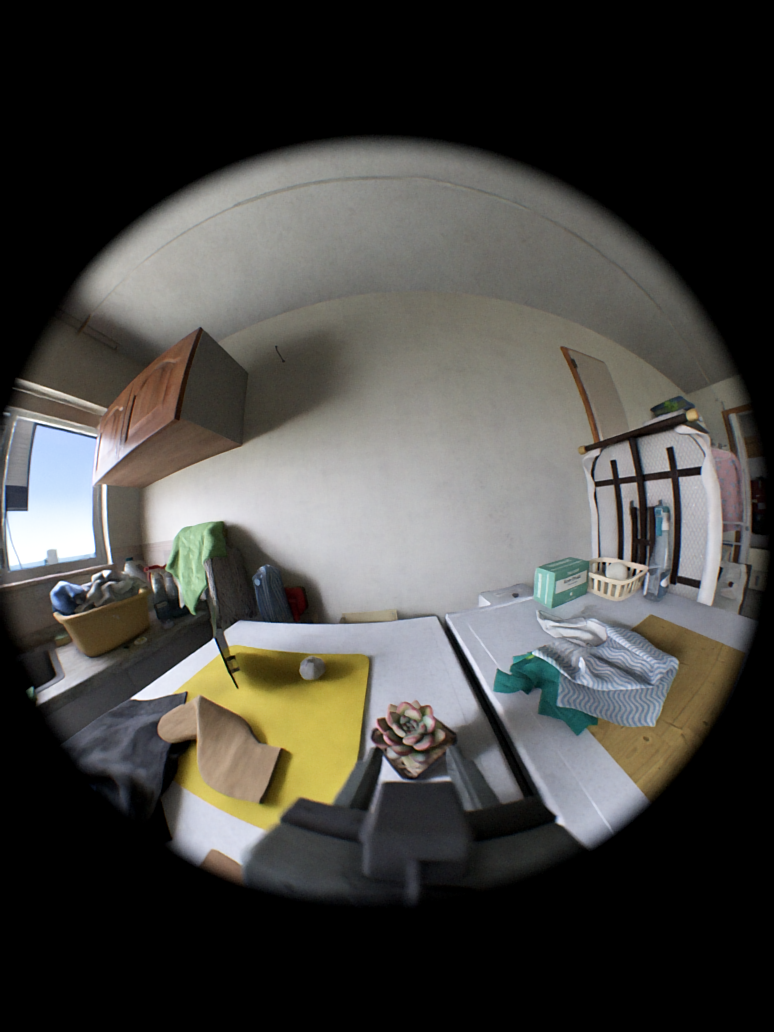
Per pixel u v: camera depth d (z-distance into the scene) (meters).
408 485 0.628
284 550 0.656
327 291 0.546
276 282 0.431
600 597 0.341
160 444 0.417
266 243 0.237
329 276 0.466
